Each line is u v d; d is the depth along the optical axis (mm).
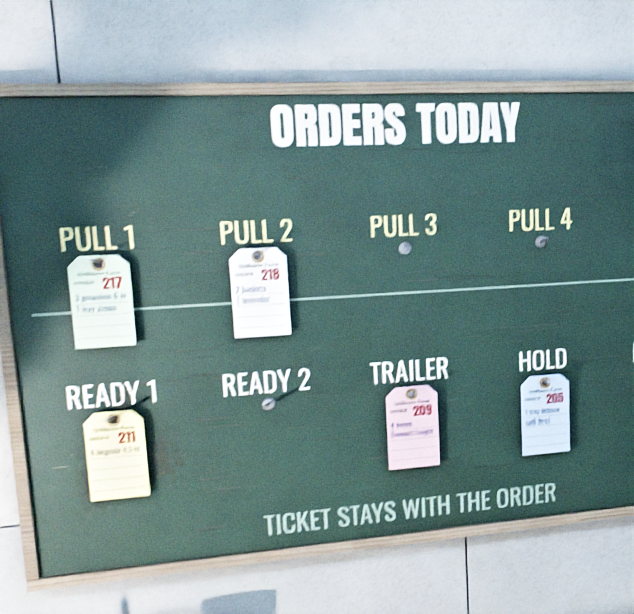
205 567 1621
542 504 1769
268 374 1604
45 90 1447
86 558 1574
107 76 1493
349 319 1625
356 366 1640
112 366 1539
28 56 1461
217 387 1586
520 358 1714
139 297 1533
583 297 1727
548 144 1667
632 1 1691
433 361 1674
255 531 1639
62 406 1528
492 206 1658
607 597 1861
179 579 1642
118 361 1540
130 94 1478
